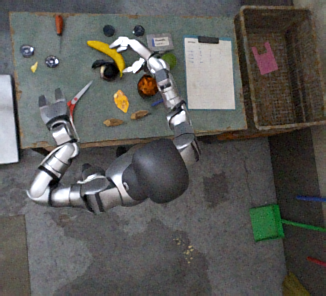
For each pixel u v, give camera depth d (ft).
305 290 6.375
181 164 2.094
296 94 5.595
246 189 6.952
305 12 5.161
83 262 5.952
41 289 5.732
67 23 3.714
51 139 3.557
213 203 6.725
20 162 5.820
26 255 5.701
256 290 6.805
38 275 5.738
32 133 3.511
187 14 6.947
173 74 4.002
